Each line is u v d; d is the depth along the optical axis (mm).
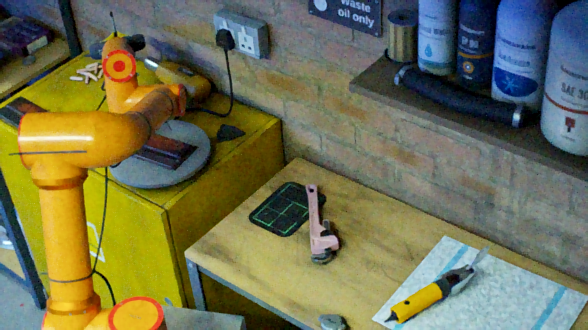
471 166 1993
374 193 2231
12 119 2417
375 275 2012
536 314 1879
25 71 2696
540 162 1575
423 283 1975
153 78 2534
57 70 2609
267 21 2169
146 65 2508
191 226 2190
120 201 2181
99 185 2209
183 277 2239
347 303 1953
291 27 2126
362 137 2176
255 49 2190
